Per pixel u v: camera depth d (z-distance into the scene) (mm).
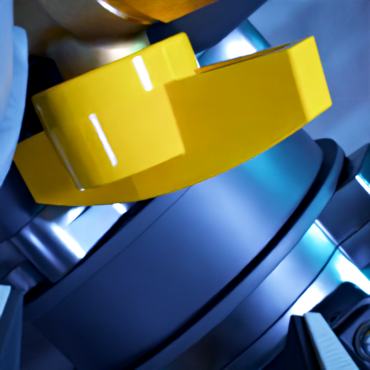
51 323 189
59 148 143
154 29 158
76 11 132
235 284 174
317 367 123
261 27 280
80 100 136
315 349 128
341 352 126
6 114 74
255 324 179
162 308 176
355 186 185
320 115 288
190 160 139
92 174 140
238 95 132
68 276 174
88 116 136
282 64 126
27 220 167
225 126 134
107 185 150
